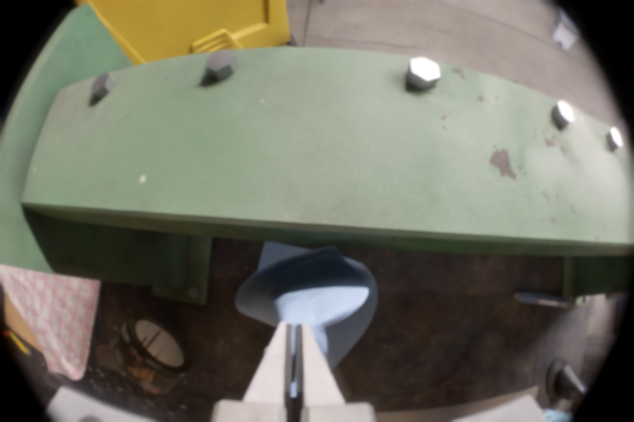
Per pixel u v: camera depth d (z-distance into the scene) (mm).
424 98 112
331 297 111
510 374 346
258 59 120
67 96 127
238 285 400
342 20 1627
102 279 214
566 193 100
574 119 102
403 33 1589
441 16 1640
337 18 1633
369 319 320
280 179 106
